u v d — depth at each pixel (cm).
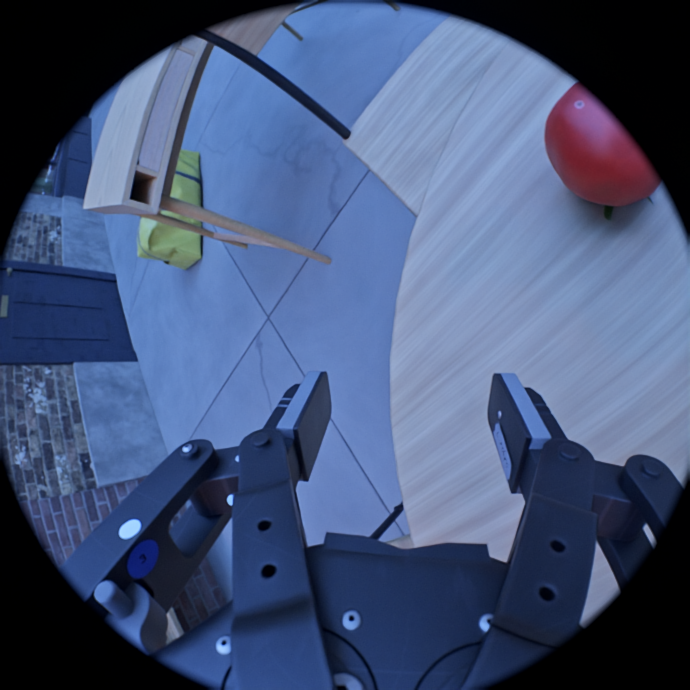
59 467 168.4
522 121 17.6
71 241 293.5
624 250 14.8
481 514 19.4
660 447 13.7
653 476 5.8
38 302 226.1
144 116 63.1
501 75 18.0
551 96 16.3
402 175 53.7
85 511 162.3
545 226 17.2
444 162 20.8
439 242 21.2
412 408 22.5
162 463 7.8
